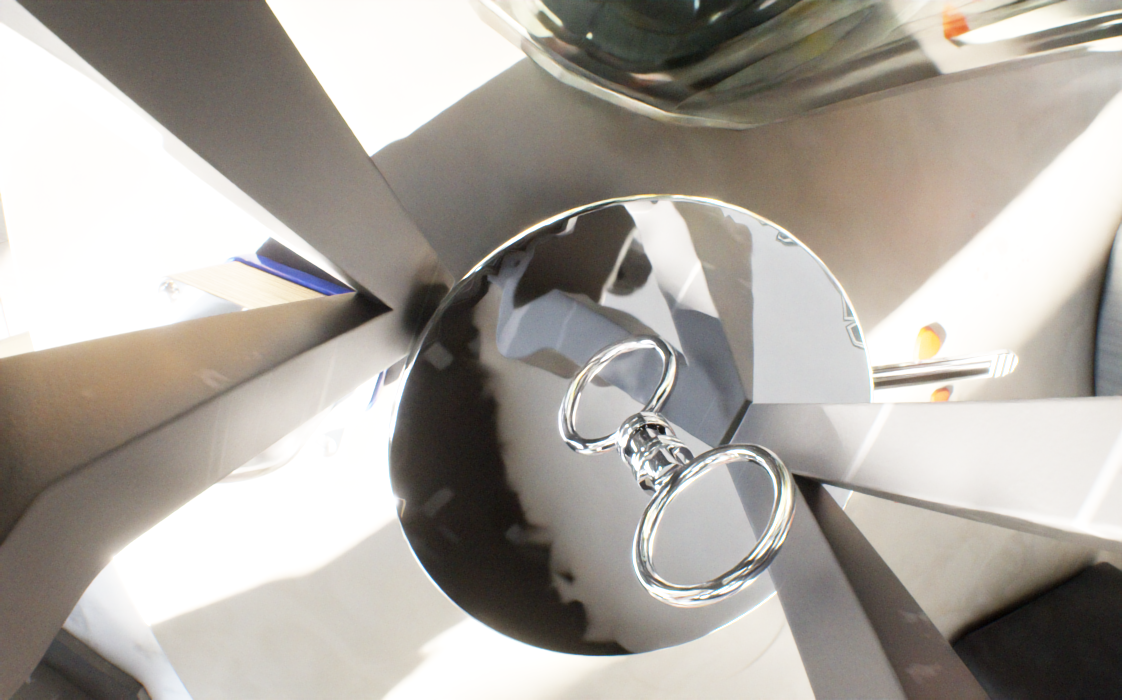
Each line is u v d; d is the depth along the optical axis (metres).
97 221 0.099
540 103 0.109
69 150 0.093
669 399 0.077
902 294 0.134
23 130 0.089
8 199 0.092
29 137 0.090
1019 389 0.153
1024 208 0.135
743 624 0.157
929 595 0.173
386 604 0.135
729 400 0.078
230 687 0.137
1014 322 0.145
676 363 0.075
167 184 0.100
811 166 0.121
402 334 0.067
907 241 0.130
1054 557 0.189
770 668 0.167
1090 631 0.156
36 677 0.210
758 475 0.068
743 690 0.168
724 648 0.159
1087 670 0.139
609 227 0.066
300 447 0.065
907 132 0.122
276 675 0.138
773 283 0.072
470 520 0.075
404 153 0.107
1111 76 0.128
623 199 0.065
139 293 0.105
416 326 0.070
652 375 0.075
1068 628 0.163
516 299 0.067
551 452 0.076
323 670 0.139
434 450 0.071
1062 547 0.188
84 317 0.104
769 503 0.062
